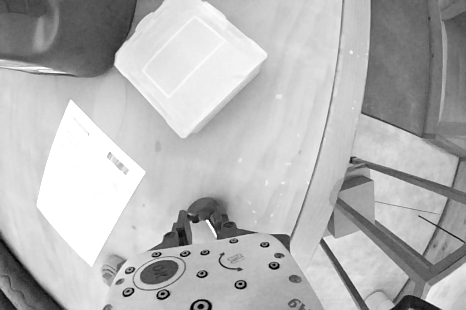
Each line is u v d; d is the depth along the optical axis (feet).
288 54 0.531
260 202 0.604
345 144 0.545
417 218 3.386
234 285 0.216
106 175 0.655
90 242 0.721
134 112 0.611
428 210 3.315
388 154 3.326
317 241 0.598
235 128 0.581
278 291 0.197
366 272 3.735
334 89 0.529
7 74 0.681
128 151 0.633
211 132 0.591
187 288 0.219
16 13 0.221
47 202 0.731
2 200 0.826
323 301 3.981
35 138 0.693
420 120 3.074
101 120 0.631
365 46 0.489
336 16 0.489
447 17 2.022
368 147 3.373
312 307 0.165
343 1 0.477
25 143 0.710
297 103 0.549
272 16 0.517
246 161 0.591
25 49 0.283
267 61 0.542
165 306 0.187
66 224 0.730
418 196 3.322
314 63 0.525
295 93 0.546
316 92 0.537
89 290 0.793
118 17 0.463
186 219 0.542
